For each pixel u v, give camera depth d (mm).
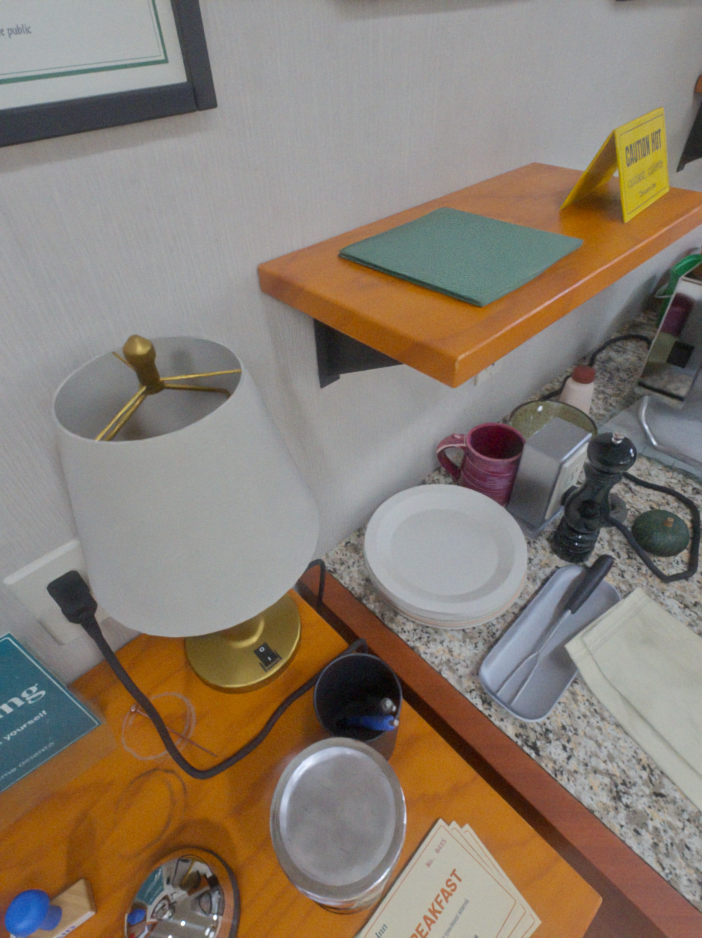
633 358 1113
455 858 402
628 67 688
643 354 1123
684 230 498
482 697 602
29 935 370
